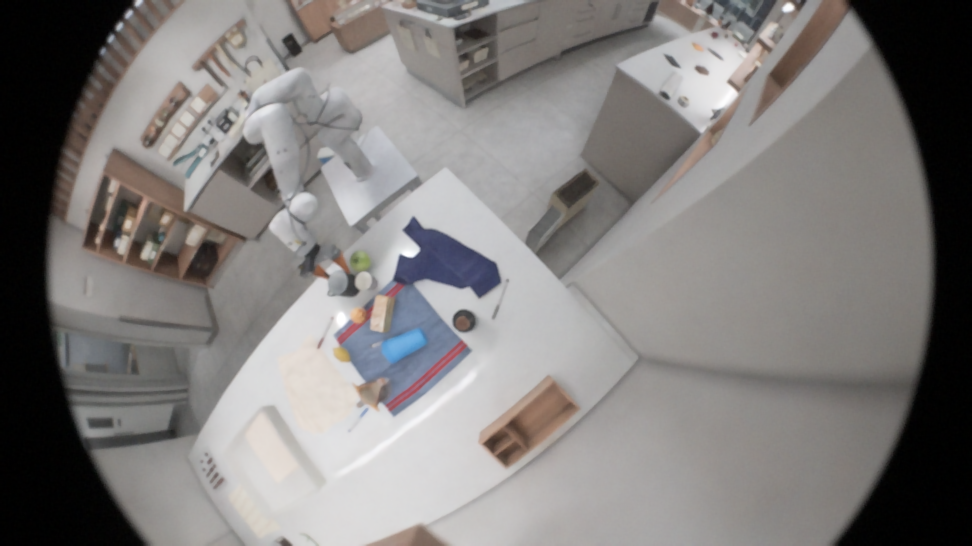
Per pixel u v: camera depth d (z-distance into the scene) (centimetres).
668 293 40.2
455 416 71.5
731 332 29.7
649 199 85.8
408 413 72.0
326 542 55.0
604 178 190.4
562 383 72.8
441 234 82.9
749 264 21.0
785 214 13.7
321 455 67.5
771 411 19.6
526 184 190.7
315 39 275.4
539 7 149.9
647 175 152.0
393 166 100.1
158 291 107.3
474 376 74.4
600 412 65.2
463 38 161.1
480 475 66.2
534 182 190.9
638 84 106.4
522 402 68.1
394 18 155.7
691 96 101.9
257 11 162.0
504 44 171.8
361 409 72.3
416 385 74.1
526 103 212.0
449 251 82.1
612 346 74.7
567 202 147.0
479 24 159.7
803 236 12.5
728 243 22.6
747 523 9.0
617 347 74.6
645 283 45.0
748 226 18.7
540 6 149.2
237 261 187.6
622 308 61.6
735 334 28.9
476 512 55.8
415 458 68.1
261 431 62.9
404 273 79.8
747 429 21.7
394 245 85.2
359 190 98.2
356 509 61.7
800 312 15.6
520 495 52.9
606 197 186.3
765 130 14.2
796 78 9.7
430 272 80.0
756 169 14.5
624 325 67.7
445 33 136.3
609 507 30.9
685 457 28.5
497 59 184.0
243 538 45.6
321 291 82.4
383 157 101.7
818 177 8.6
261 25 190.5
